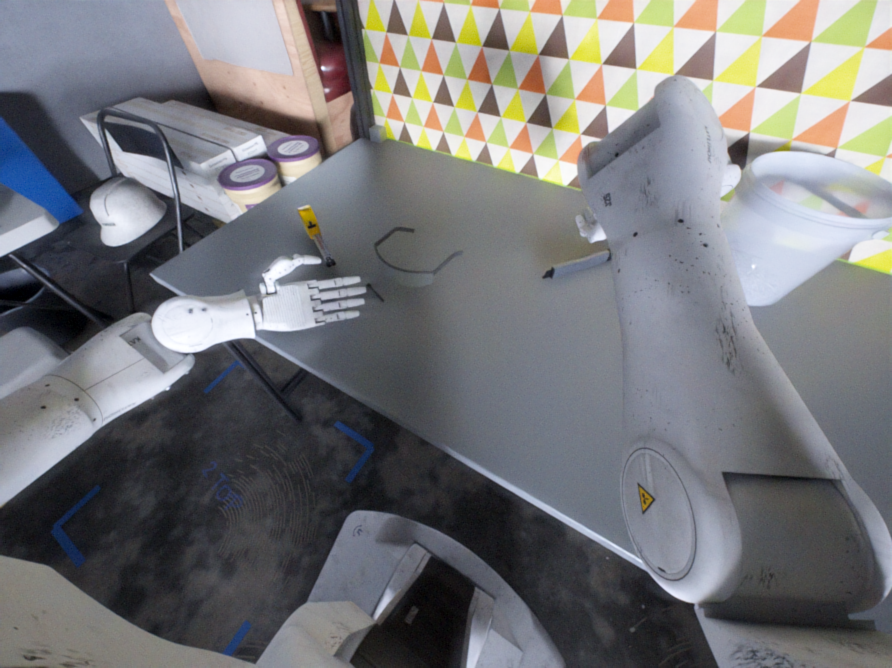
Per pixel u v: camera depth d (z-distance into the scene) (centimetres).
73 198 219.1
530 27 69.3
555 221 79.2
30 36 198.0
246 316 49.6
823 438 18.6
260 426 134.1
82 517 115.4
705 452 18.2
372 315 62.6
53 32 204.5
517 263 70.6
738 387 19.5
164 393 143.4
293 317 55.5
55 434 33.6
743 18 54.7
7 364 113.2
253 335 52.0
